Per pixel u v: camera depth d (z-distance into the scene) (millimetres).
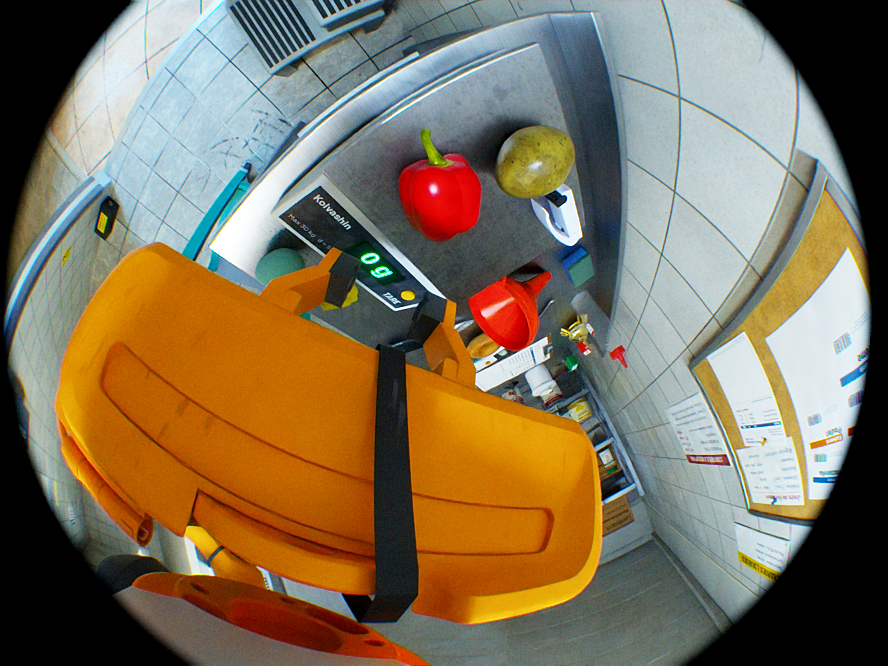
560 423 94
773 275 125
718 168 157
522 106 223
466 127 232
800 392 85
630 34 131
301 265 349
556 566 51
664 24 79
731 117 95
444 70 240
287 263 331
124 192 588
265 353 62
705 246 249
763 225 124
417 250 337
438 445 69
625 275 567
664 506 817
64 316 389
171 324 51
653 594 492
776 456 116
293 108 781
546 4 185
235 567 242
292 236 353
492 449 75
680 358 444
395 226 301
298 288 91
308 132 261
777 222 99
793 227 77
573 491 75
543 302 695
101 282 759
